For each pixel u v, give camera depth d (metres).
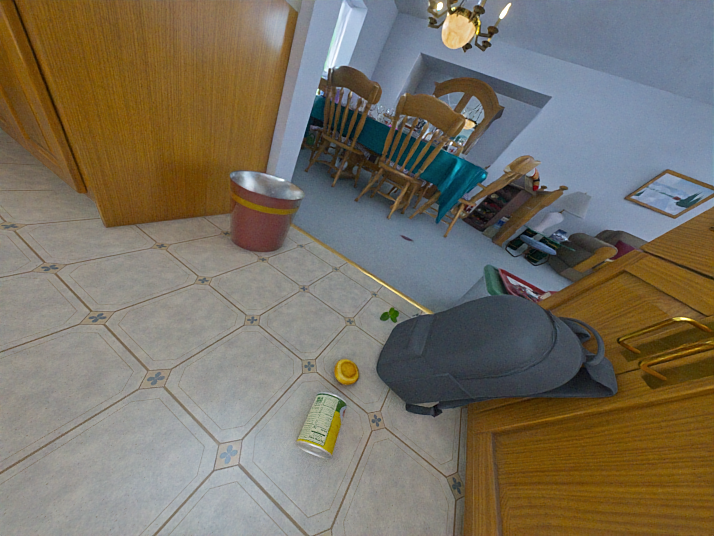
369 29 2.954
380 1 2.791
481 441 0.468
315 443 0.386
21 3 0.368
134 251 0.650
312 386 0.527
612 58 2.261
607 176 2.821
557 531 0.283
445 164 1.677
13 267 0.492
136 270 0.602
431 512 0.420
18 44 0.402
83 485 0.303
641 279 0.445
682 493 0.230
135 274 0.591
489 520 0.351
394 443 0.493
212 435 0.392
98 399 0.375
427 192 3.994
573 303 0.544
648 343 0.351
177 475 0.340
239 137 0.806
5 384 0.350
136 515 0.299
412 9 2.936
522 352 0.365
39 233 0.582
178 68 0.558
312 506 0.368
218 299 0.625
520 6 2.155
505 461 0.399
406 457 0.479
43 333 0.418
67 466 0.310
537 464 0.355
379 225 1.721
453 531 0.409
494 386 0.397
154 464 0.341
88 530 0.278
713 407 0.256
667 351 0.325
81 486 0.301
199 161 0.756
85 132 0.513
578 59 2.479
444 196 1.851
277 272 0.815
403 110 1.519
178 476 0.340
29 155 0.823
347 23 2.894
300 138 0.973
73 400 0.363
